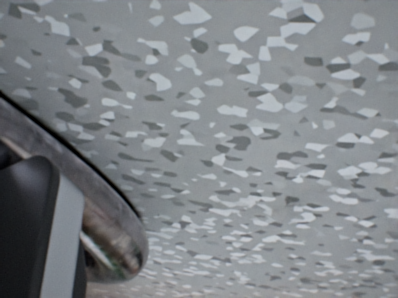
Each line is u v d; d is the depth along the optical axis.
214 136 0.101
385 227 0.123
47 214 0.085
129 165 0.115
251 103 0.091
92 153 0.113
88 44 0.084
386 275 0.148
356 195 0.113
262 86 0.087
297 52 0.079
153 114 0.098
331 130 0.095
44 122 0.105
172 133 0.102
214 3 0.074
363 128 0.093
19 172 0.092
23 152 0.096
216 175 0.114
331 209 0.120
